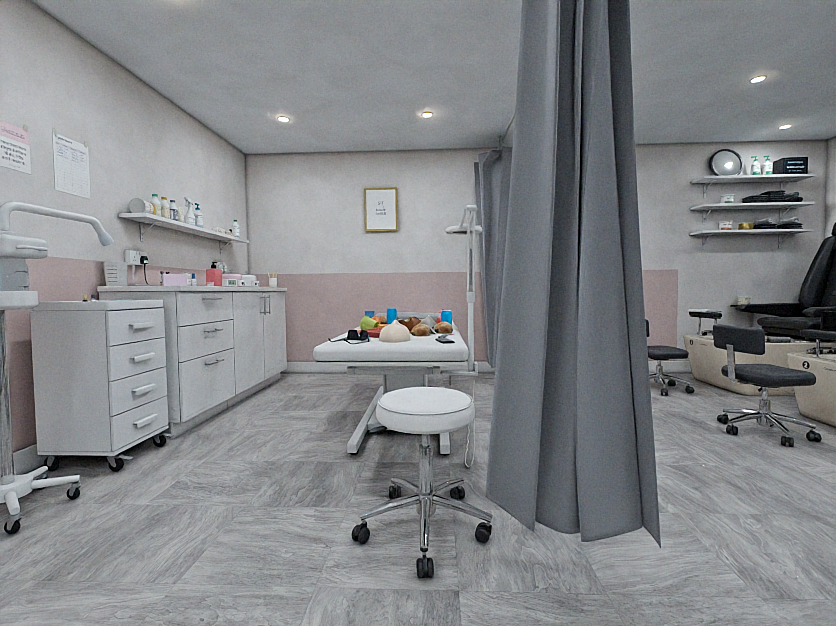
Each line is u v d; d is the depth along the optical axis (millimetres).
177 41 2265
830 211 3839
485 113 3223
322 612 1053
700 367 3539
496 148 4004
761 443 2171
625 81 1114
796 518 1462
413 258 4090
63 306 1839
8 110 1836
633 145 1080
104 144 2368
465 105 3080
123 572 1212
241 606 1076
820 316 3021
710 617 1026
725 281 3962
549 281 1061
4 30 1821
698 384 3523
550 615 1037
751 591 1112
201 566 1235
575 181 1047
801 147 3874
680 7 2030
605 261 1126
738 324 3975
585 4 1036
